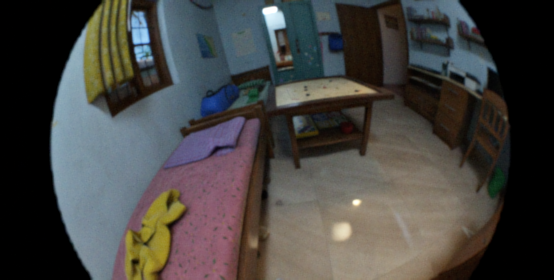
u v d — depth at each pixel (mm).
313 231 716
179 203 459
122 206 417
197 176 635
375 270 416
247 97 1788
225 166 657
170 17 757
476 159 445
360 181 918
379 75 2548
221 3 1690
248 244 419
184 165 736
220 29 2072
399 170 876
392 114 1600
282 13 1599
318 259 571
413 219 540
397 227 556
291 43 1925
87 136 215
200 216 435
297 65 2149
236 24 2050
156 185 628
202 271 262
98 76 199
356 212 739
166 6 613
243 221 493
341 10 1769
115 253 202
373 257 481
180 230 380
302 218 802
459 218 300
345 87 984
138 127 659
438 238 336
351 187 900
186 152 834
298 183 1042
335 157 1184
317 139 1110
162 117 921
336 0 1684
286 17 1644
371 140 1258
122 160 497
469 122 531
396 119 1477
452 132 708
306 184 1019
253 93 1688
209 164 702
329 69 2670
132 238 229
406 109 1655
